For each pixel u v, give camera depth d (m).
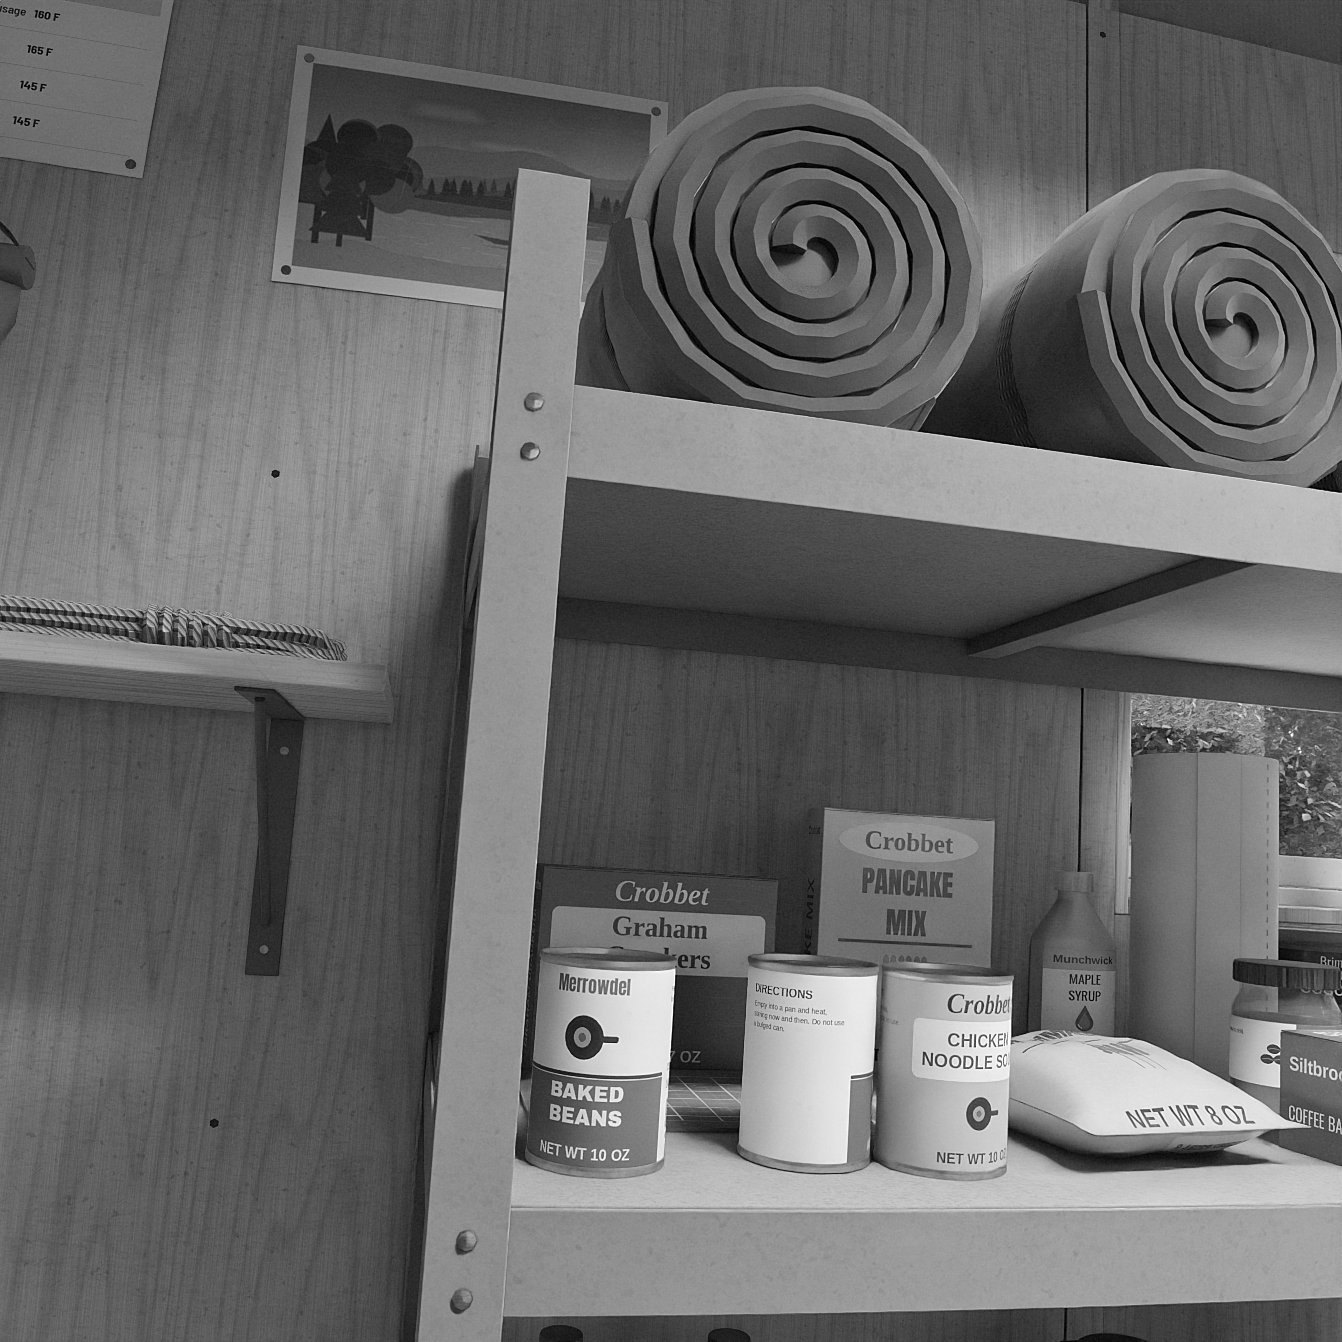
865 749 1.153
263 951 1.019
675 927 0.937
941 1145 0.653
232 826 1.031
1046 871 1.175
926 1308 0.588
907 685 1.170
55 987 0.988
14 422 1.035
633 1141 0.621
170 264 1.079
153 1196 0.983
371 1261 1.010
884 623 1.119
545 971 0.645
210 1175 0.994
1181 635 1.082
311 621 1.065
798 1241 0.579
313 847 1.043
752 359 0.658
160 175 1.086
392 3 1.151
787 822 1.129
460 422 1.114
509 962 0.565
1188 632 1.067
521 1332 1.027
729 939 0.947
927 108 1.254
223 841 1.028
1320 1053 0.749
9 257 0.910
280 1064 1.015
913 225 0.691
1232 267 0.732
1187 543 0.669
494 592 0.585
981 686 1.185
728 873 1.112
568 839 1.087
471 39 1.162
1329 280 0.754
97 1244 0.970
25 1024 0.980
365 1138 1.022
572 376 0.606
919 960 0.982
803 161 0.685
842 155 0.687
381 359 1.106
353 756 1.059
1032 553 0.834
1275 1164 0.723
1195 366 0.721
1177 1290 0.615
